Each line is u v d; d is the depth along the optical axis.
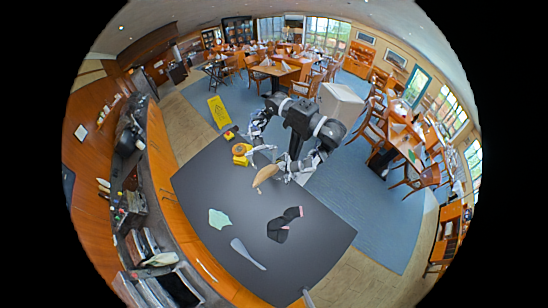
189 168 0.878
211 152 0.958
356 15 1.395
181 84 3.969
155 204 0.529
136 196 0.444
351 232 0.581
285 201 0.739
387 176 1.456
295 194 0.761
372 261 0.780
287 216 0.670
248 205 0.729
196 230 0.617
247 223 0.666
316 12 2.612
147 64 3.276
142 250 0.230
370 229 1.068
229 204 0.731
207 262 0.516
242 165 0.873
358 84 3.387
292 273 0.474
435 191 0.949
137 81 1.951
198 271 0.374
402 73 2.161
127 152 0.696
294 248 0.571
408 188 1.252
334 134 0.401
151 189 0.585
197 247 0.585
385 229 1.002
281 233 0.626
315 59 2.520
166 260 0.276
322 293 0.667
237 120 2.196
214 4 1.258
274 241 0.602
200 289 0.271
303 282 0.427
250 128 0.582
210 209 0.683
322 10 2.138
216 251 0.551
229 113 2.331
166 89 4.110
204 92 3.034
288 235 0.620
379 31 1.569
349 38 2.925
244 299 0.349
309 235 0.610
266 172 0.560
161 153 1.196
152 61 3.446
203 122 2.239
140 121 1.138
